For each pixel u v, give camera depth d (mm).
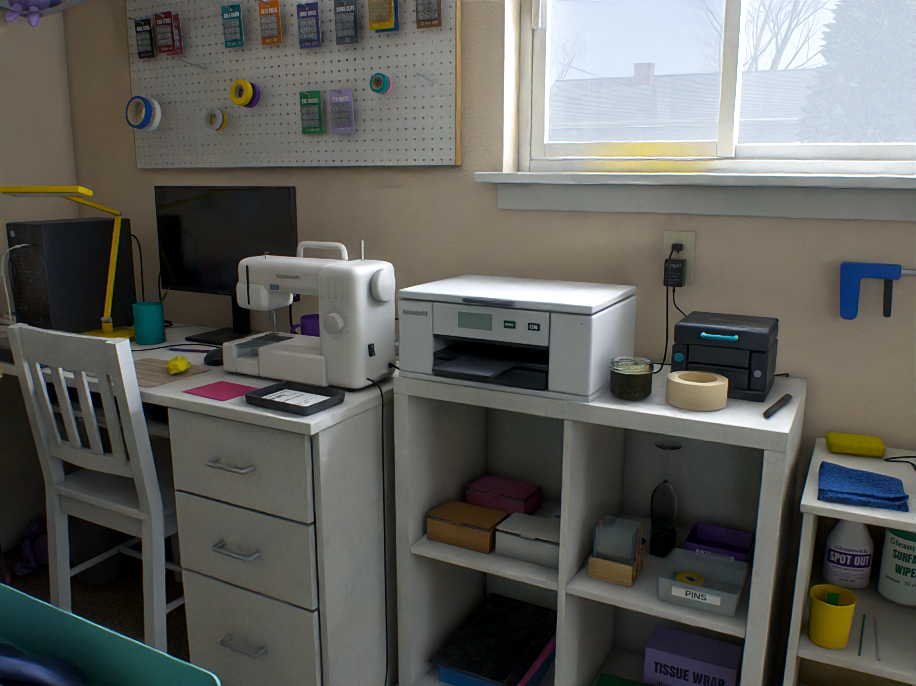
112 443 1717
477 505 1878
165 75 2309
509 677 1716
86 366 1663
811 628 1377
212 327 2375
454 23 1842
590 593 1522
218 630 1724
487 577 2101
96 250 2246
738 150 1726
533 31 1877
